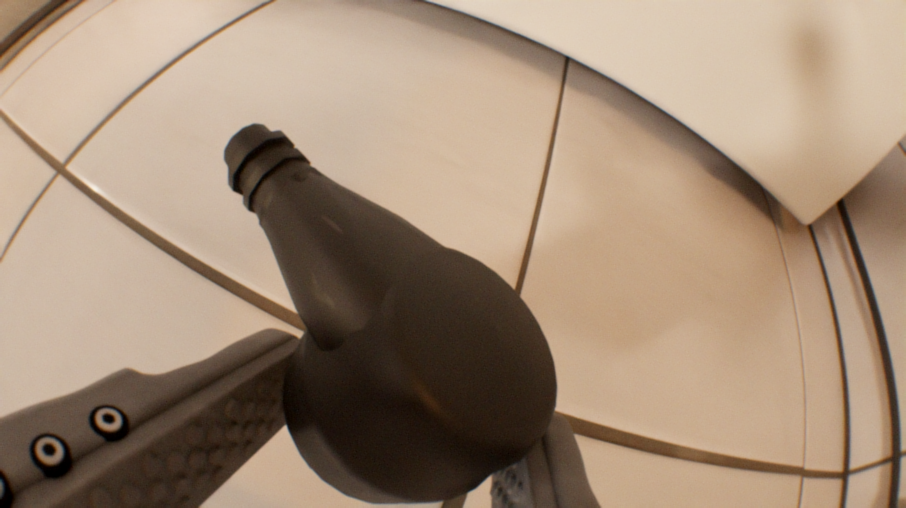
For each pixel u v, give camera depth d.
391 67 0.160
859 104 0.092
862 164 0.114
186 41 0.143
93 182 0.092
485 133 0.149
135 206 0.093
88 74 0.116
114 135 0.104
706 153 0.211
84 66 0.119
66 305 0.069
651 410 0.104
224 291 0.091
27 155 0.083
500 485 0.053
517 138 0.153
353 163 0.124
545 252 0.125
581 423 0.098
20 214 0.072
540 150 0.153
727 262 0.155
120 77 0.120
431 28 0.192
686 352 0.119
